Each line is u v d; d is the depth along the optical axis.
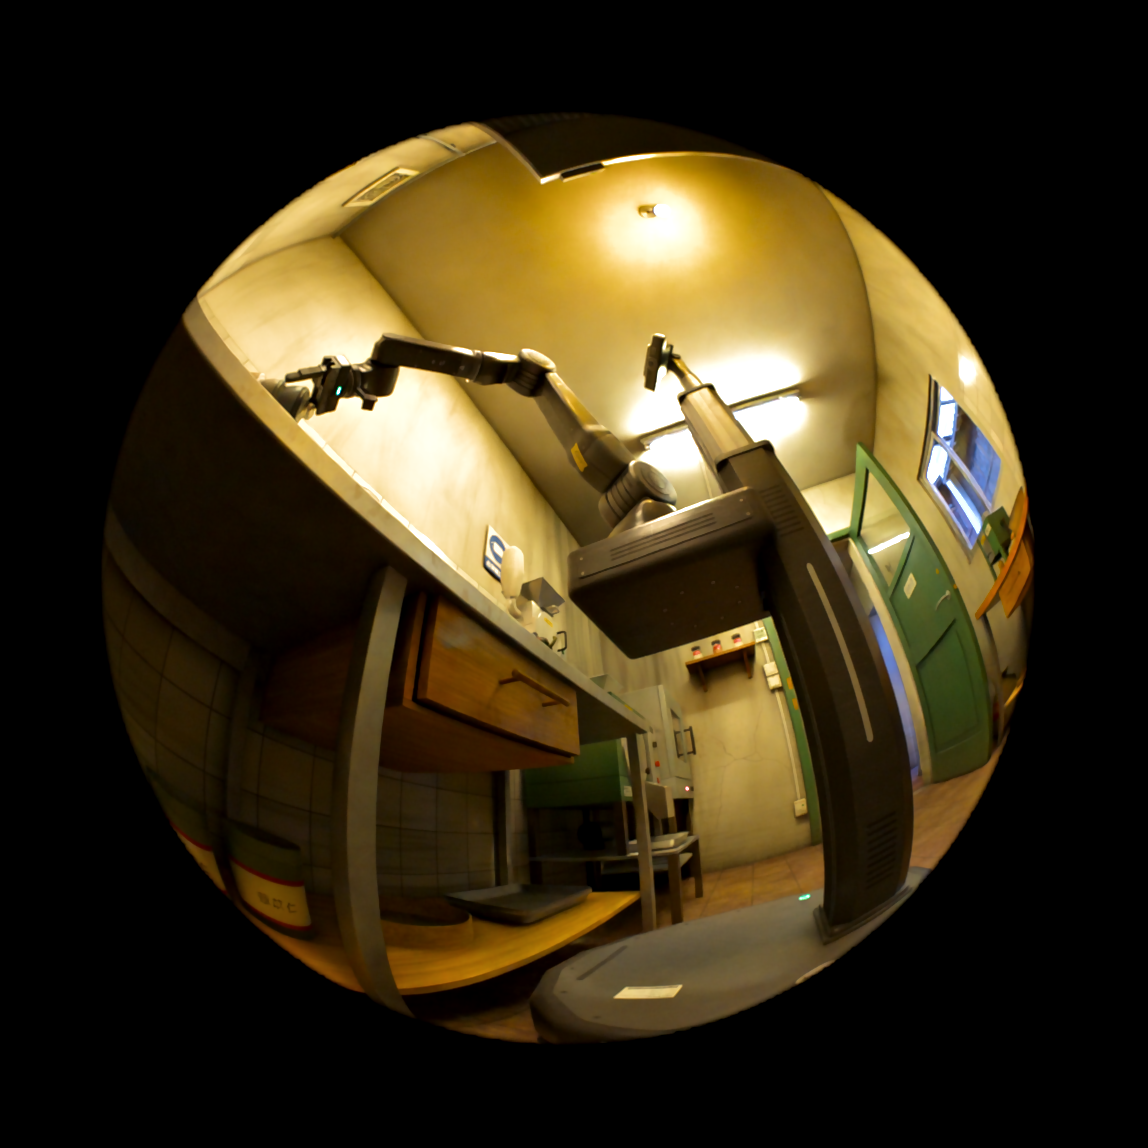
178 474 0.256
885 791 0.233
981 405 0.685
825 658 0.351
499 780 1.284
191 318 0.110
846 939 0.111
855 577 3.819
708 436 0.649
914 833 0.635
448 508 1.631
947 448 1.353
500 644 0.580
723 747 2.186
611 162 0.557
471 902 0.632
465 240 1.330
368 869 0.241
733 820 1.877
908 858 0.159
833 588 0.384
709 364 2.023
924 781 1.304
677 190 1.061
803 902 0.330
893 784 0.230
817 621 0.377
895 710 0.281
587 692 0.817
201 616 0.493
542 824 1.445
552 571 2.573
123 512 0.238
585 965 0.296
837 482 2.734
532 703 0.609
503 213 1.216
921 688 1.524
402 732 0.491
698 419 0.685
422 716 0.418
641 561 0.488
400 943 0.331
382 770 0.868
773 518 0.475
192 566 0.393
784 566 0.434
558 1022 0.124
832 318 1.582
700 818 1.985
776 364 1.967
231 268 0.374
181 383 0.167
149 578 0.359
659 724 1.925
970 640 0.913
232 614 0.512
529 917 0.586
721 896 1.115
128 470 0.189
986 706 0.676
